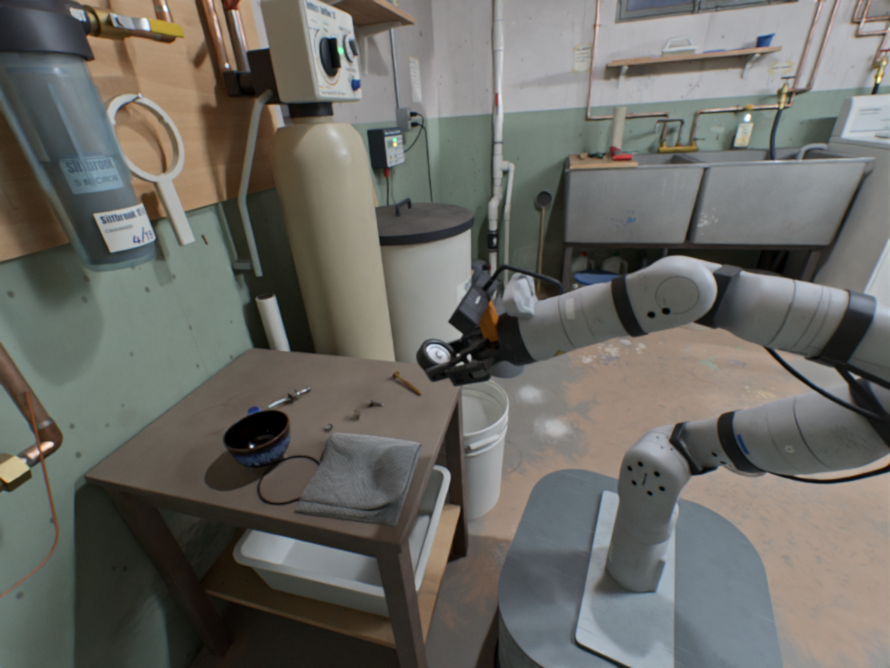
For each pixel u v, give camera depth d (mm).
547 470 1426
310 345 1369
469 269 1418
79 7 552
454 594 1076
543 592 781
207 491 644
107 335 734
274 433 728
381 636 805
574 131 2429
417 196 2314
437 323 1362
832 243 1944
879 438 430
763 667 657
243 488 644
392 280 1267
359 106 1582
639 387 1809
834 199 1767
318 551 970
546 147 2508
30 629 652
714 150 2271
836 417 446
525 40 2284
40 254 630
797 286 383
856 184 1724
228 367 979
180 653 939
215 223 951
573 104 2367
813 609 992
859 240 1774
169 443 750
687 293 395
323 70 820
